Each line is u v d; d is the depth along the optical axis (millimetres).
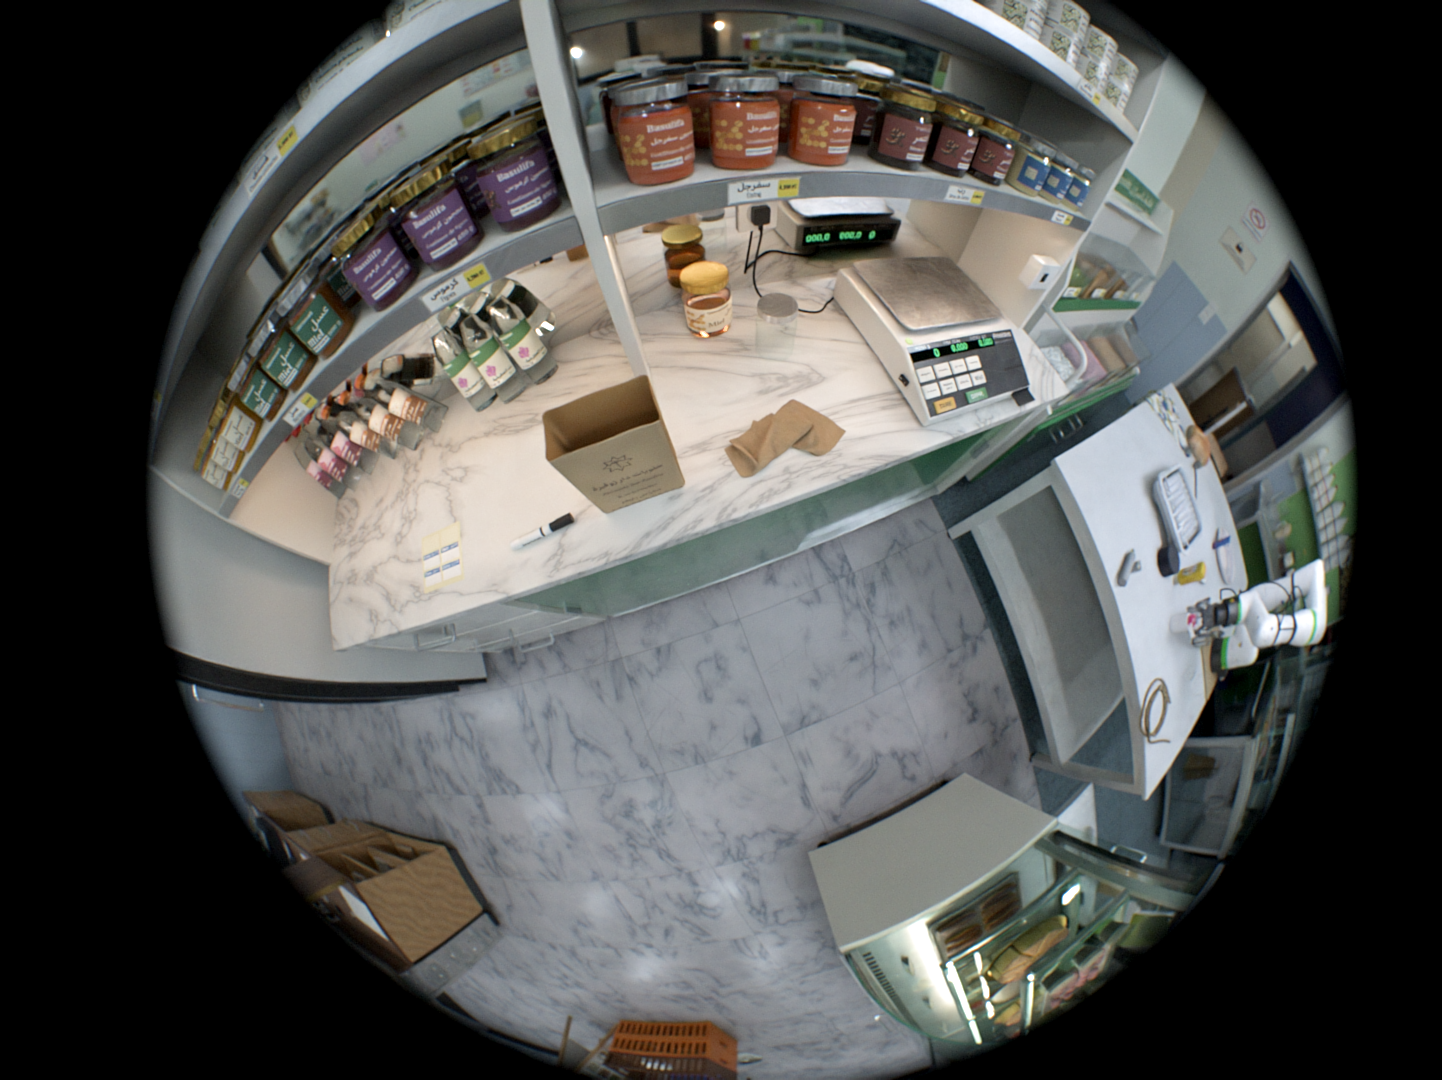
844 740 1174
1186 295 992
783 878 925
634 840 981
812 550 1458
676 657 1293
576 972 519
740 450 587
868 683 1259
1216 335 856
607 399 434
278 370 161
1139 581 666
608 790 1067
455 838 827
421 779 934
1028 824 542
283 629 315
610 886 863
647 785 1089
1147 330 1484
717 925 801
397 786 872
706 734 1183
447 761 1011
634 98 190
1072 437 1715
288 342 162
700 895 878
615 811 1031
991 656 1278
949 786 978
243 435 151
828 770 1127
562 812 1002
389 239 189
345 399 456
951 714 1194
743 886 906
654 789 1084
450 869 650
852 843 884
